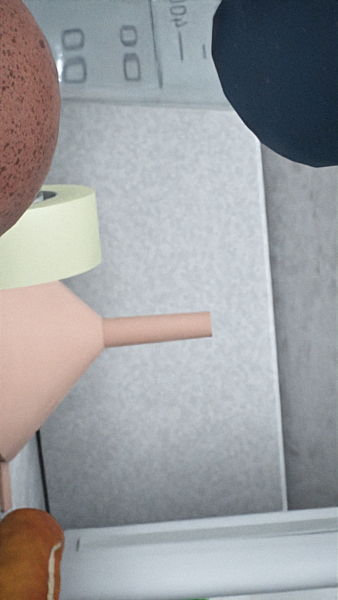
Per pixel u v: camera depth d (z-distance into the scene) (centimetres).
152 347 50.0
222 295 49.5
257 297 49.5
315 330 50.9
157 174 48.4
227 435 50.8
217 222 48.8
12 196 19.3
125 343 42.1
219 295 49.5
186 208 48.7
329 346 51.1
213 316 49.7
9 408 39.5
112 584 42.6
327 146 9.4
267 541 44.1
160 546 44.4
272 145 9.8
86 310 41.8
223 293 49.5
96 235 30.2
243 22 9.2
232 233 48.9
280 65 8.9
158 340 42.1
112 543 45.1
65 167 48.5
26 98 18.6
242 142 48.1
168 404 50.5
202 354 50.0
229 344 49.9
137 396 50.5
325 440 52.0
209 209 48.7
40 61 19.2
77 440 51.0
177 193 48.6
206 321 41.8
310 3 8.5
